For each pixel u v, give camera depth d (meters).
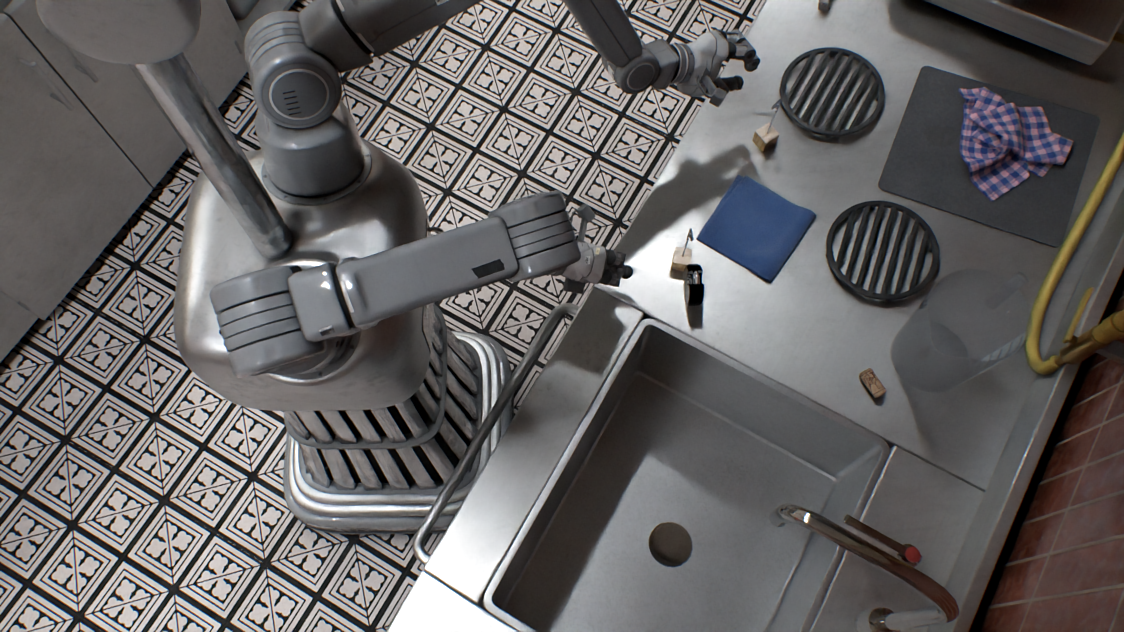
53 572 2.350
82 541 2.373
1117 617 1.049
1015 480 1.413
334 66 1.250
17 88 2.067
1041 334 1.593
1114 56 1.768
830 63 1.782
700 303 1.585
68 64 2.156
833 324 1.607
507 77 2.805
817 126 1.738
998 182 1.685
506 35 2.856
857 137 1.728
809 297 1.625
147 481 2.419
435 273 1.126
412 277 1.123
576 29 2.856
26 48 2.039
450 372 1.985
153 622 2.303
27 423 2.480
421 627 1.457
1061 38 1.718
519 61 2.823
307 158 1.307
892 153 1.712
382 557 2.339
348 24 1.217
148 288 2.600
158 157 2.574
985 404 1.555
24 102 2.100
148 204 2.688
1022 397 1.557
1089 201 1.655
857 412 1.554
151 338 2.551
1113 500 1.193
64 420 2.480
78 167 2.332
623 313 1.623
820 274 1.639
